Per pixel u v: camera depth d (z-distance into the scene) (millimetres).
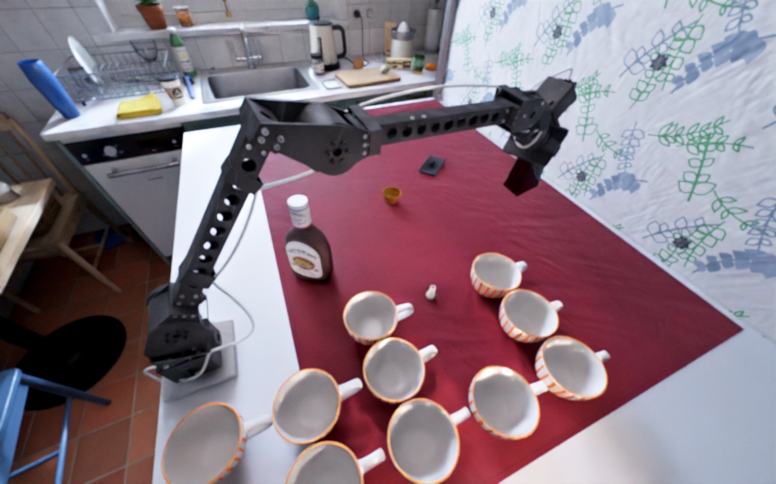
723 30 582
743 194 619
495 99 515
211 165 1057
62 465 969
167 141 1284
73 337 1454
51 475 1104
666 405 549
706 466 486
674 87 673
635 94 746
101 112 1213
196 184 977
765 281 625
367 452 485
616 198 859
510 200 964
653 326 660
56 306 1587
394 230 851
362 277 732
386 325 625
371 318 645
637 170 789
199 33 1481
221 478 408
